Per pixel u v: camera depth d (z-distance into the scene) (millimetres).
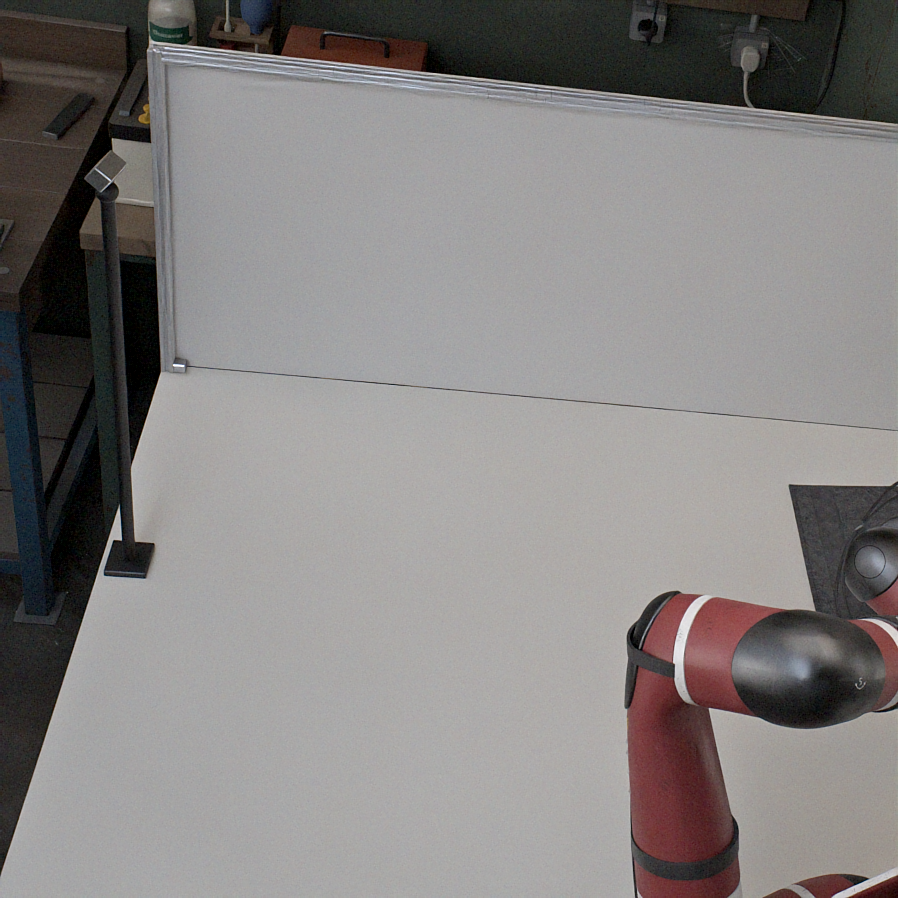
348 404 2788
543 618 2496
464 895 2138
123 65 3288
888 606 1918
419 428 2768
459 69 3307
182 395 2752
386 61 3119
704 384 2852
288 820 2185
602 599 2540
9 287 2764
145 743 2244
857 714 1567
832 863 2247
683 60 3284
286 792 2216
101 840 2130
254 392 2780
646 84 3320
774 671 1527
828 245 2669
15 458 3033
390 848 2174
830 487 2789
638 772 1642
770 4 3158
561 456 2763
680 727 1634
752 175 2581
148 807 2173
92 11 3243
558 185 2587
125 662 2338
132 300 3691
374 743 2291
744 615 1583
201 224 2623
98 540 3470
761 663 1535
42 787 2176
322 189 2585
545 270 2692
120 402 2264
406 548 2564
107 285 2139
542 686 2401
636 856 1674
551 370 2827
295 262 2673
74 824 2142
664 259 2681
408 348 2791
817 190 2601
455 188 2587
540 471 2730
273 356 2797
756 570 2629
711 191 2599
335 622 2438
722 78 3308
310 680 2355
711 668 1567
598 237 2651
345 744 2283
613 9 3217
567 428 2816
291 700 2326
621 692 2412
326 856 2153
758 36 3213
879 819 2310
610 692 2410
